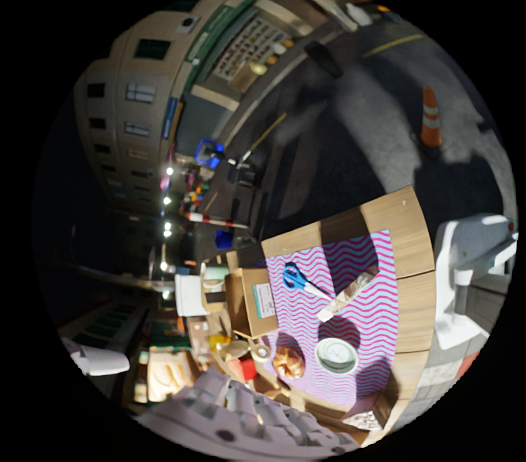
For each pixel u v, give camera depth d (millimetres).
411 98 489
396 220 172
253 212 2065
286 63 2088
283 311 321
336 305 148
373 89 764
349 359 156
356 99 933
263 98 2830
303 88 1617
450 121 269
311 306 265
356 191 946
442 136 366
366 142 887
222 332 552
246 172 1837
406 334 109
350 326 190
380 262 182
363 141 908
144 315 3343
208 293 521
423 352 68
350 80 960
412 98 482
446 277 254
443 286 247
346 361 158
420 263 130
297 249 327
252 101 3095
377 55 570
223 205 3252
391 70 529
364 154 904
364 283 132
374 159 838
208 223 4217
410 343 96
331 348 192
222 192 3525
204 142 1832
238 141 3422
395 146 697
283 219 1537
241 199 2479
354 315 191
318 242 286
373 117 817
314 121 1367
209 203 4580
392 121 686
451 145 328
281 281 347
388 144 741
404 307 131
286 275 330
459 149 278
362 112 897
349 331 187
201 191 5397
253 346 389
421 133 499
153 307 7777
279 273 358
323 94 1285
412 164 606
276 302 346
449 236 248
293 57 1896
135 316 4871
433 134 374
